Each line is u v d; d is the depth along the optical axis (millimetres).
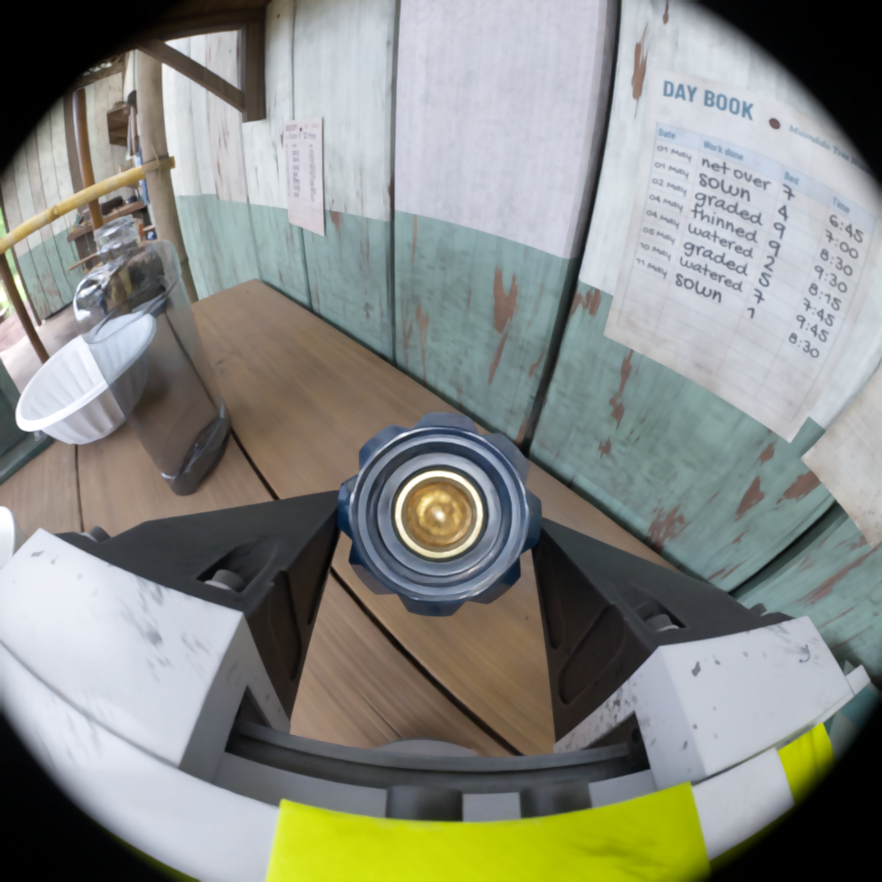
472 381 296
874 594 95
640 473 217
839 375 96
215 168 477
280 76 240
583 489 263
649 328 165
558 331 227
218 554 50
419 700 156
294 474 252
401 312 317
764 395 131
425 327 304
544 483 257
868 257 60
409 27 138
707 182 103
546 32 100
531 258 199
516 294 221
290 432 280
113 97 1448
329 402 307
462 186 201
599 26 83
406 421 294
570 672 62
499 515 98
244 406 300
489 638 181
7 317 2886
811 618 139
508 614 191
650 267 148
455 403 327
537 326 223
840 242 68
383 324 346
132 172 473
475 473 100
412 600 76
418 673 166
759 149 75
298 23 177
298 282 439
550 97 128
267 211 408
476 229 214
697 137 93
